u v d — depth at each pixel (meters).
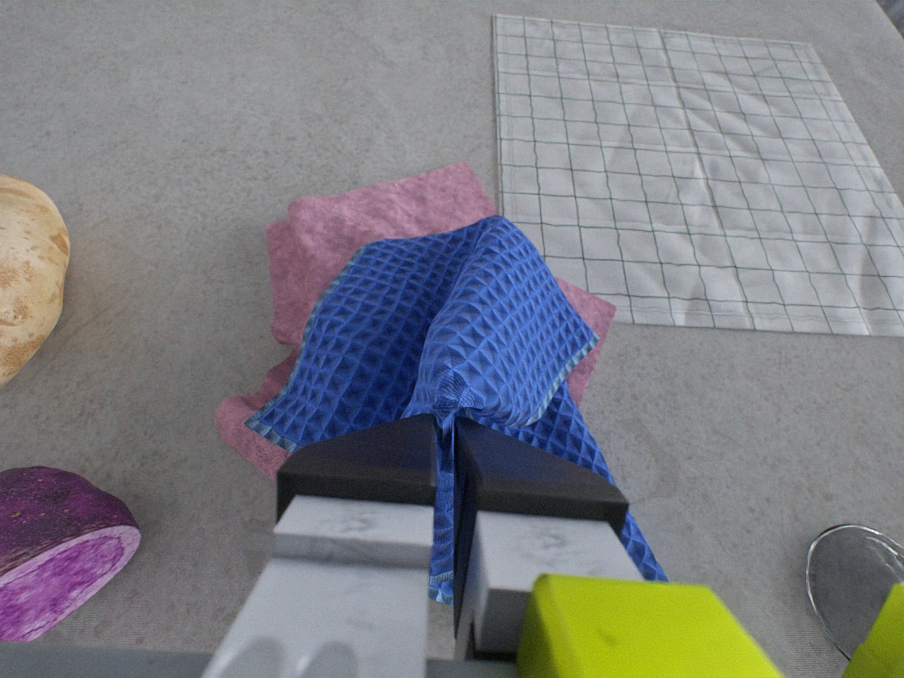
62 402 0.188
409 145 0.274
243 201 0.244
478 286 0.151
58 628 0.154
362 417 0.155
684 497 0.191
